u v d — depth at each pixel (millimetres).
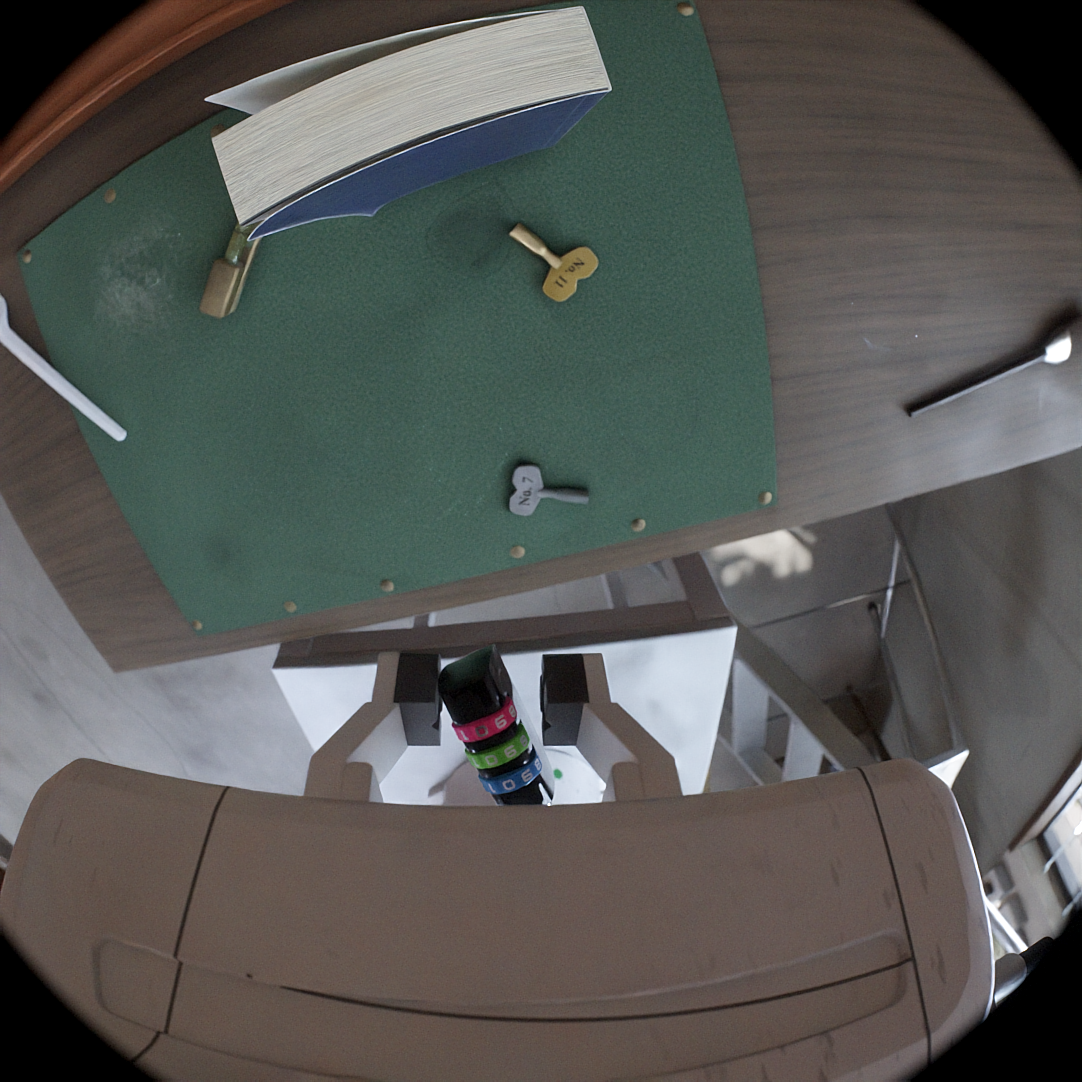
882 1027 56
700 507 404
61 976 51
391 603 440
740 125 267
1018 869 883
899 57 224
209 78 227
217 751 1878
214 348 322
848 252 308
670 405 362
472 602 442
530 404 359
